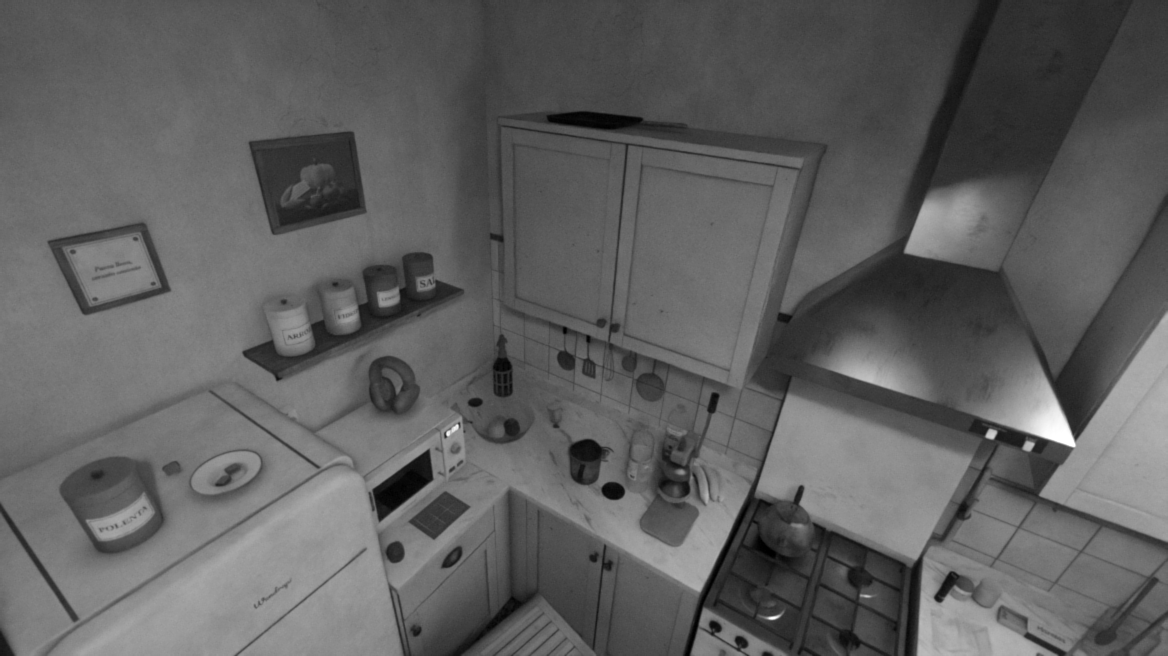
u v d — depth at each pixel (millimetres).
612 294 1731
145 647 923
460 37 1878
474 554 1984
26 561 971
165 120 1232
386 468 1671
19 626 869
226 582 1023
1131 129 1138
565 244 1767
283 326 1489
